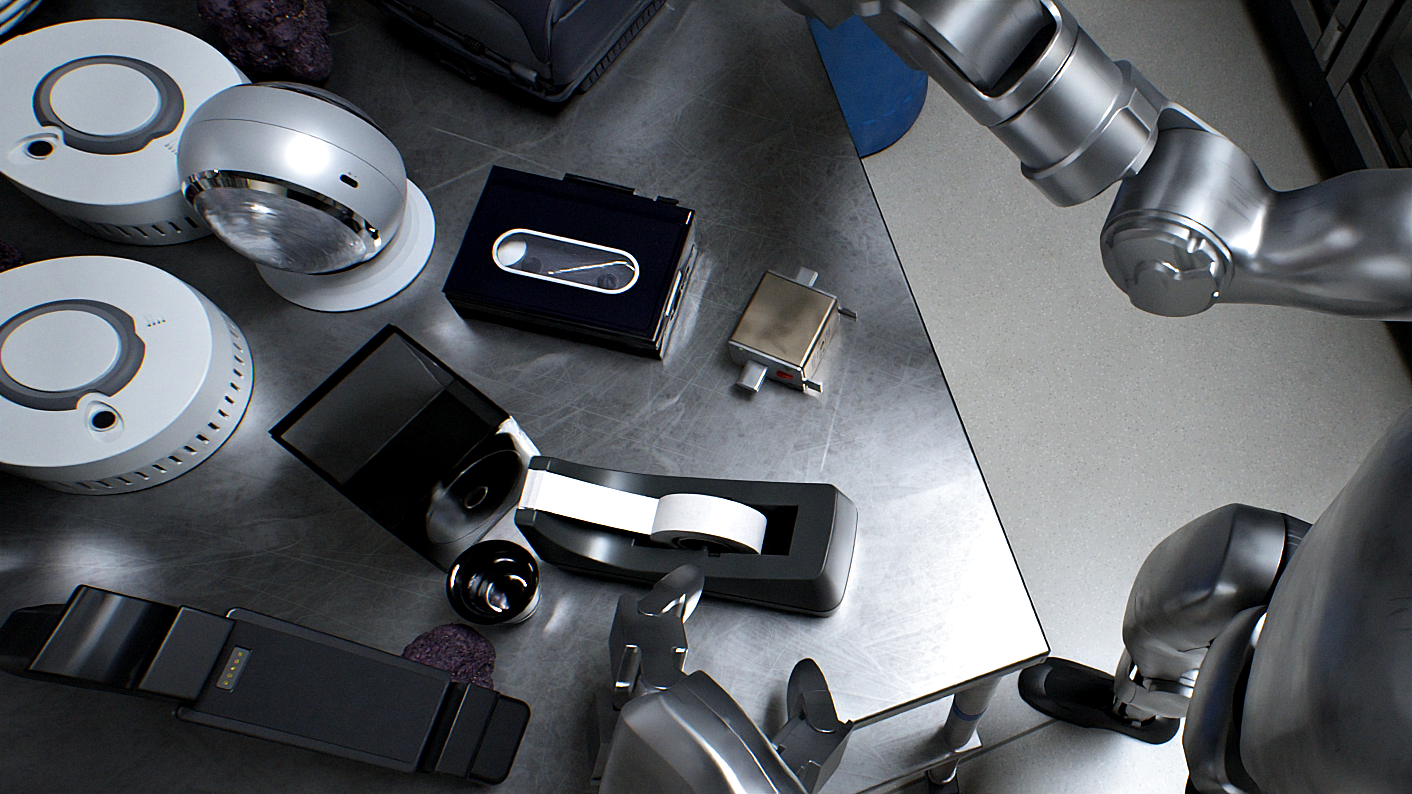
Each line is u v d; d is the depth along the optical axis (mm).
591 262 680
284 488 636
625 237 672
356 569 626
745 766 483
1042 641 651
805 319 669
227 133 585
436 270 687
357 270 658
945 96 1796
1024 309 1690
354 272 658
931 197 1735
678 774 482
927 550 662
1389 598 457
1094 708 1461
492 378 669
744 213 721
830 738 546
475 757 541
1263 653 637
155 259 672
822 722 553
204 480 633
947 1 482
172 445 612
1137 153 527
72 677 465
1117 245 547
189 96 663
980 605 654
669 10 764
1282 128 1841
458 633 586
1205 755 753
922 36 497
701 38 759
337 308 670
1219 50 1878
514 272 658
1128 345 1688
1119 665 1270
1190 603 884
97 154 645
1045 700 1485
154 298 623
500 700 555
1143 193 542
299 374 658
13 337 602
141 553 618
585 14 679
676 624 536
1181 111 547
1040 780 1473
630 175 721
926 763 1052
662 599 544
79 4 719
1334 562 510
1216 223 536
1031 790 1467
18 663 535
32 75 656
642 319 657
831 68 1538
